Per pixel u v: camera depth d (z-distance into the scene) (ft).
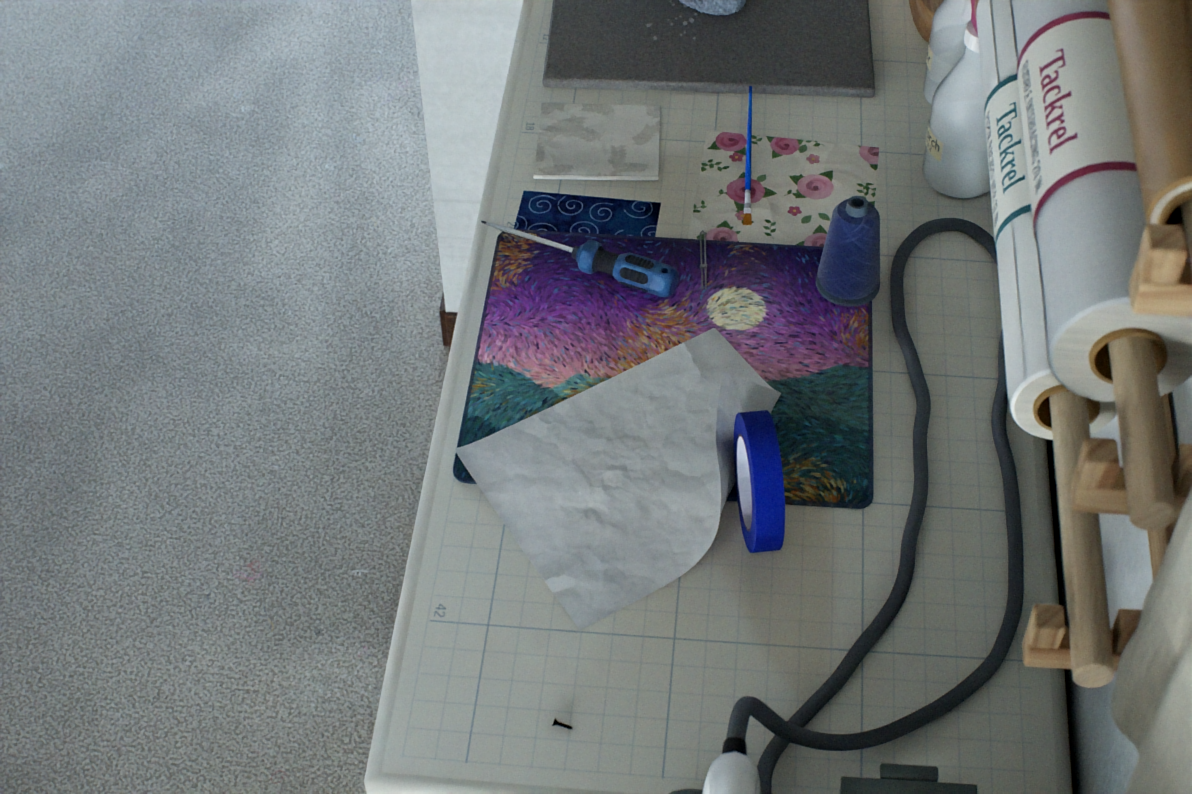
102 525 8.582
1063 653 3.325
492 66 7.876
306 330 9.422
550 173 5.884
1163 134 2.678
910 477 5.042
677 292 5.520
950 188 5.772
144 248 9.858
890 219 5.741
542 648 4.683
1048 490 5.019
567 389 5.264
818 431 5.145
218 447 8.899
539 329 5.425
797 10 6.415
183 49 11.046
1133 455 2.912
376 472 8.781
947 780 4.403
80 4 11.398
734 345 5.371
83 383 9.197
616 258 5.499
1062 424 3.595
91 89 10.806
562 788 4.410
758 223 5.735
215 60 10.963
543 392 5.258
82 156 10.390
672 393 5.245
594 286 5.542
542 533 4.929
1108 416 3.706
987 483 5.023
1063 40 3.522
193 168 10.294
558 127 6.054
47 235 9.946
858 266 5.362
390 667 4.661
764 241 5.680
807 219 5.745
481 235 5.722
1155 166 2.659
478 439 5.143
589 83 6.171
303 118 10.571
